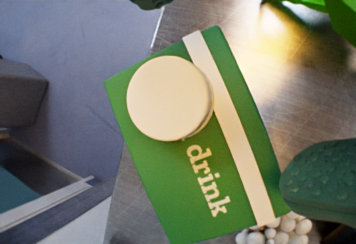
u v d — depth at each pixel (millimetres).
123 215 320
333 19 194
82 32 1358
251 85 270
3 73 1052
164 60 81
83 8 1355
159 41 297
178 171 97
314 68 249
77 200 474
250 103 89
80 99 1372
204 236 95
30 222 335
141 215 313
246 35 269
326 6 180
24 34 1511
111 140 1325
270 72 264
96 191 548
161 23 295
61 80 1409
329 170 51
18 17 1537
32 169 1281
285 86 260
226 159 92
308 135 255
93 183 1277
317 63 248
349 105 239
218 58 91
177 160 97
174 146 97
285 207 86
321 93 248
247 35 269
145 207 310
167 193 98
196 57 92
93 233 387
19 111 1284
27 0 1509
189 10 285
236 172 91
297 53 254
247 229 245
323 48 245
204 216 95
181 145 96
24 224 322
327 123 248
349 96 238
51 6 1432
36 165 1355
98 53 1330
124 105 102
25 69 1348
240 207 91
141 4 55
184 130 80
